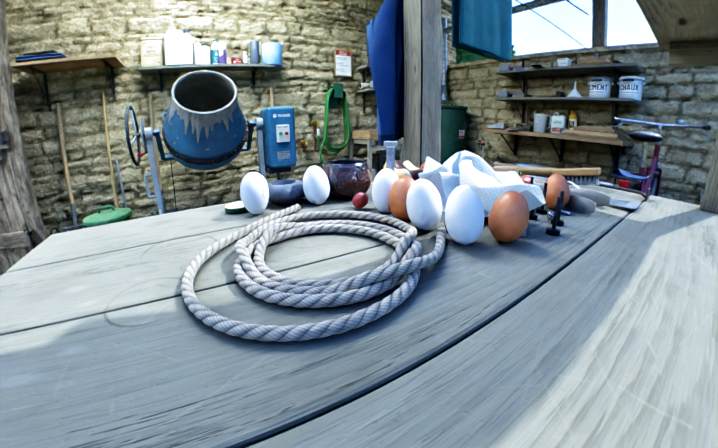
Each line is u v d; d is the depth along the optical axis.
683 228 0.322
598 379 0.120
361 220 0.380
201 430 0.102
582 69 2.067
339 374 0.140
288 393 0.127
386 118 1.148
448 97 3.725
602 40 2.009
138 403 0.110
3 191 1.427
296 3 2.500
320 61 2.821
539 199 0.325
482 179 0.387
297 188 0.447
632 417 0.095
